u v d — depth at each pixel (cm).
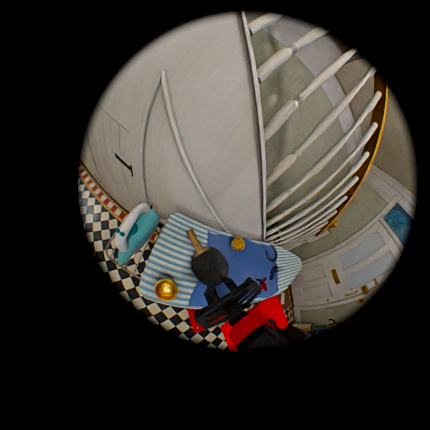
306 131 92.7
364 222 71.7
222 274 25.2
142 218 16.9
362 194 92.3
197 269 21.5
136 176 24.3
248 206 35.0
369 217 66.9
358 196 98.6
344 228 98.8
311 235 70.3
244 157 23.5
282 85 62.9
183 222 32.0
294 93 67.0
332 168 124.4
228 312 6.1
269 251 50.8
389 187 45.9
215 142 20.8
